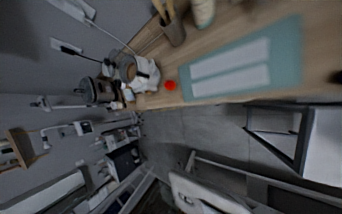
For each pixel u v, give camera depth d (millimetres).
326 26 137
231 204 548
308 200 587
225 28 207
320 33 141
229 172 1065
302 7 145
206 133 1128
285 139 731
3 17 226
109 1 214
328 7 133
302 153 305
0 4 201
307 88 160
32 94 940
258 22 176
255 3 173
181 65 289
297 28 151
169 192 1875
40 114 979
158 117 1603
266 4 166
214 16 214
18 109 869
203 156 1228
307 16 145
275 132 688
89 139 1346
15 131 847
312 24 144
